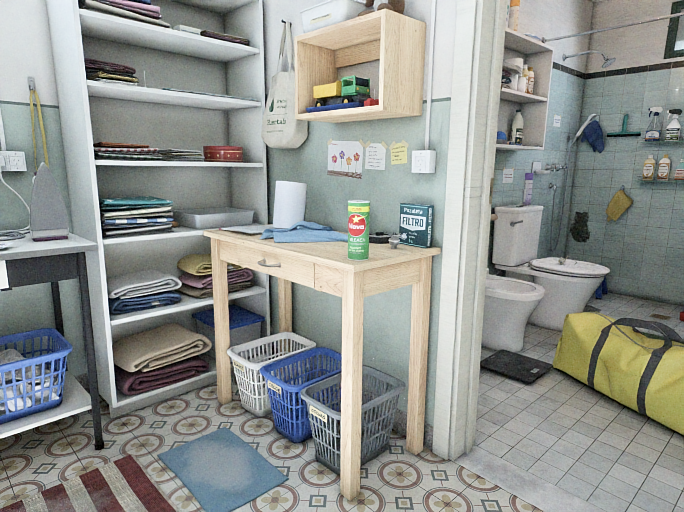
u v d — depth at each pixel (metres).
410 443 1.762
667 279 3.754
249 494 1.532
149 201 1.964
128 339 2.197
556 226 4.066
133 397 2.008
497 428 1.940
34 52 1.875
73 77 1.756
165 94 1.915
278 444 1.810
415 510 1.477
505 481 1.619
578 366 2.329
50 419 1.680
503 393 2.237
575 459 1.748
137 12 1.845
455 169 1.537
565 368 2.418
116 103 2.089
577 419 2.022
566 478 1.642
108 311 1.881
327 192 2.038
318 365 2.245
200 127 2.375
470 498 1.534
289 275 1.618
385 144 1.762
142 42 2.042
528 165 3.518
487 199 1.591
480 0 1.419
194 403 2.111
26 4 1.838
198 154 2.115
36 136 1.918
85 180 1.823
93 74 1.868
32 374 1.658
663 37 3.583
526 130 3.255
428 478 1.626
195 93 2.013
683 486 1.619
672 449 1.826
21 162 1.865
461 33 1.462
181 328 2.308
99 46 2.012
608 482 1.627
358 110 1.558
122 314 1.982
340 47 1.826
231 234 1.878
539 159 3.633
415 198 1.692
